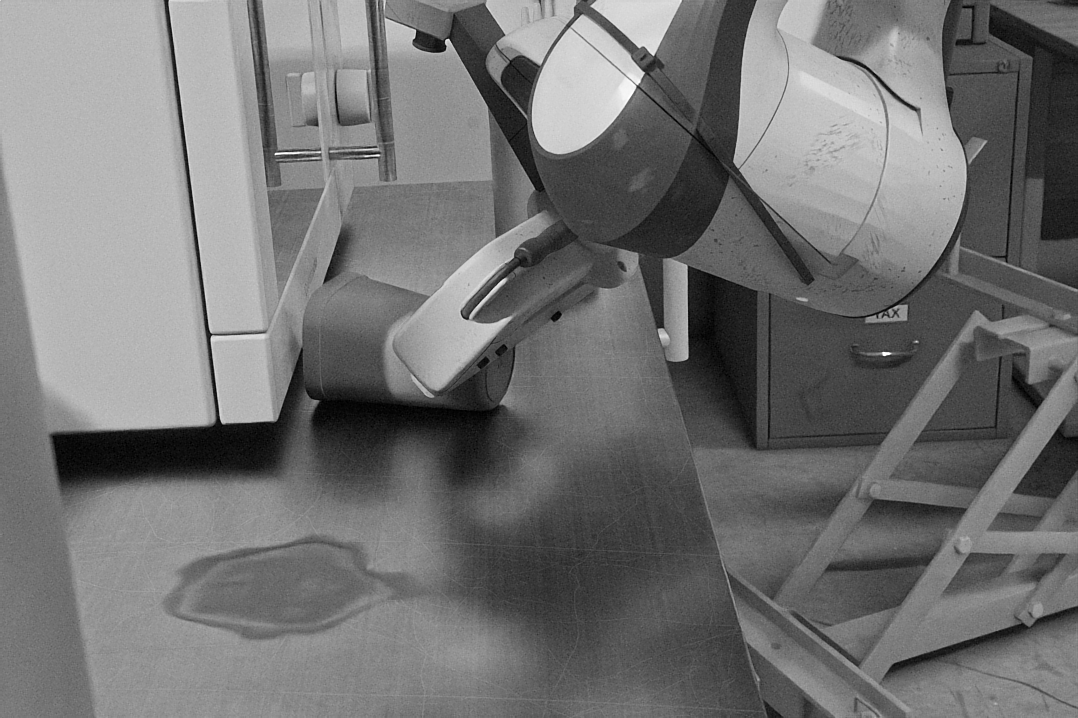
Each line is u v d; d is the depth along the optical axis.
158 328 0.778
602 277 0.757
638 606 0.640
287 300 0.849
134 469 0.788
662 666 0.598
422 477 0.765
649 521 0.711
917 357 2.932
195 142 0.746
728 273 0.612
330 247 1.053
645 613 0.635
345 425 0.829
